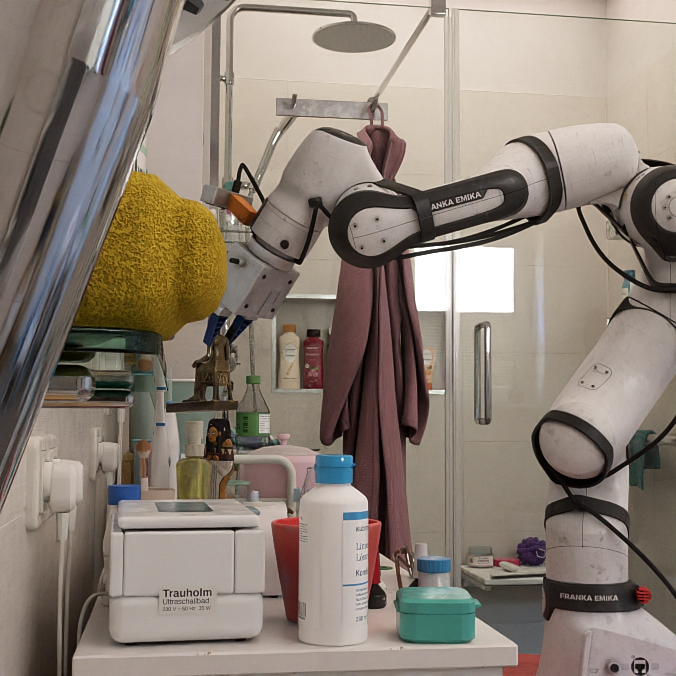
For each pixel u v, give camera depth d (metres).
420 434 2.572
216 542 0.936
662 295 1.404
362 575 0.944
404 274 2.513
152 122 1.876
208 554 0.934
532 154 1.394
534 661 1.576
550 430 1.373
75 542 1.402
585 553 1.411
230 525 0.944
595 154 1.390
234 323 1.531
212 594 0.931
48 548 1.096
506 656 0.941
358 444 2.474
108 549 1.120
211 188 1.487
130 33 0.118
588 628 1.389
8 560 0.829
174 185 1.874
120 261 0.261
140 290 0.264
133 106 0.121
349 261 1.377
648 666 1.389
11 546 0.843
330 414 2.481
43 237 0.114
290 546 1.020
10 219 0.112
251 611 0.938
